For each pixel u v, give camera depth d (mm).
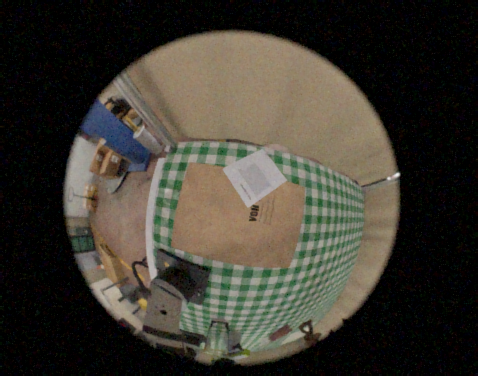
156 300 72
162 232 205
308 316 141
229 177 218
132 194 1094
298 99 89
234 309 174
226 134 220
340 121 73
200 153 231
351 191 221
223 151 232
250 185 216
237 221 206
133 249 975
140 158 1023
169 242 202
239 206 210
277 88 77
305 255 196
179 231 202
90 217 988
